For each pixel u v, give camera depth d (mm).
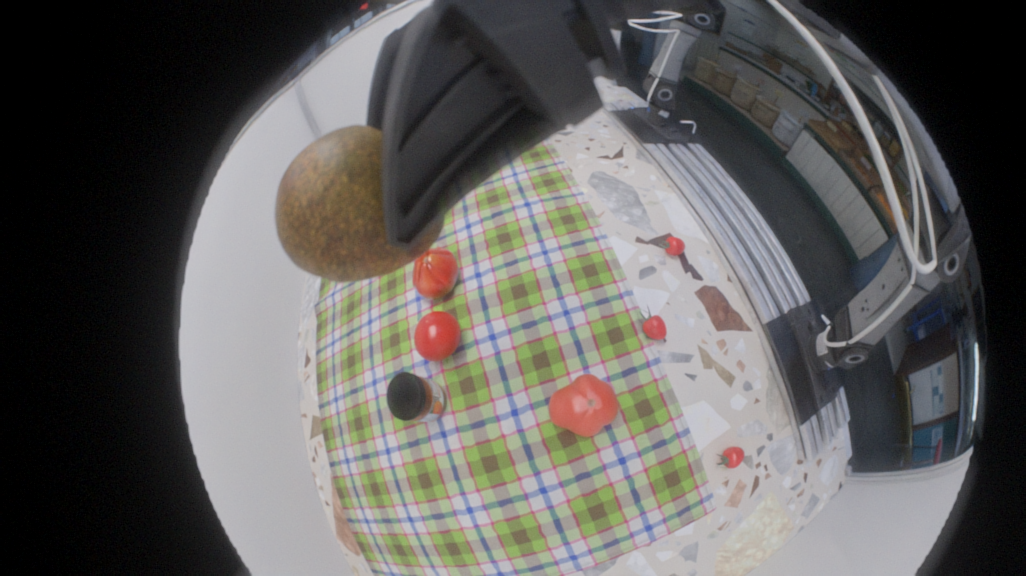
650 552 324
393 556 287
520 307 423
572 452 366
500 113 63
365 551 277
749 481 356
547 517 337
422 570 287
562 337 412
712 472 362
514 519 333
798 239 1454
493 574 301
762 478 357
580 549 323
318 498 290
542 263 446
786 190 1626
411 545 301
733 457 338
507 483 349
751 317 432
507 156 71
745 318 436
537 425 373
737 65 1499
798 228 1491
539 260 448
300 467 278
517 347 405
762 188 1581
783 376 391
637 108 546
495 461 357
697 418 385
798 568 222
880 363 1223
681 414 386
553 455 363
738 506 344
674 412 386
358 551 274
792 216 1524
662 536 331
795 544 291
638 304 433
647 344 413
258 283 234
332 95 233
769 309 405
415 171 65
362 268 82
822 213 1605
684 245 441
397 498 325
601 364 402
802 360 369
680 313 432
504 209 467
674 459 366
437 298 401
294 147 235
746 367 410
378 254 83
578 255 453
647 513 342
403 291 425
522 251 452
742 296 439
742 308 441
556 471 357
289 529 147
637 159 542
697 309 435
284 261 334
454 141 65
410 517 317
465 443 359
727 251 434
